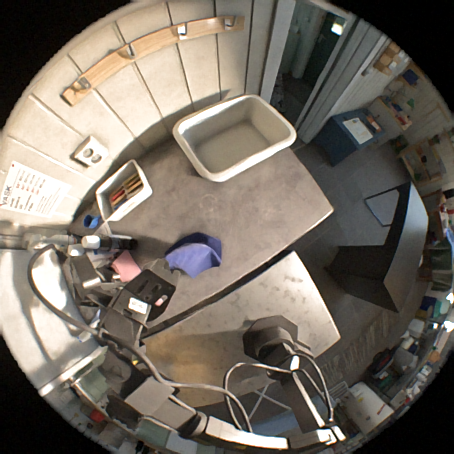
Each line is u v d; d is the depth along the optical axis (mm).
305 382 1237
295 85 1570
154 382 86
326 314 468
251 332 457
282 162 513
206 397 433
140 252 488
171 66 237
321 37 597
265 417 1165
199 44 196
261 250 489
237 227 495
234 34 185
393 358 947
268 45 246
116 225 496
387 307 719
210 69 306
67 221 457
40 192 234
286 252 532
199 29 136
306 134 1356
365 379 1131
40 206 265
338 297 1338
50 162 209
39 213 276
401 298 601
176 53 201
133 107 301
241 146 514
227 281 481
